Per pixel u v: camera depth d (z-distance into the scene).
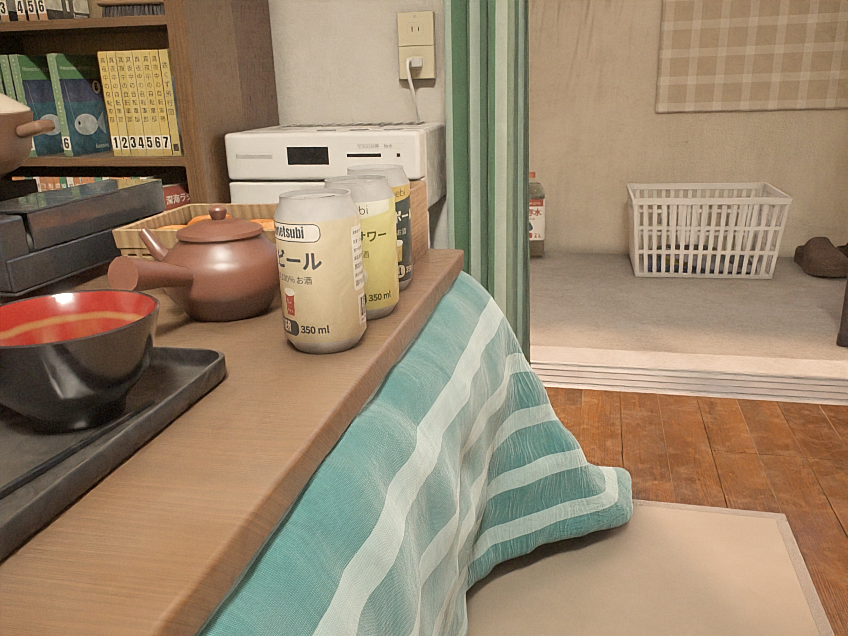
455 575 0.653
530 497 0.954
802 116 2.578
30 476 0.397
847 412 1.440
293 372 0.545
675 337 1.868
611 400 1.522
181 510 0.373
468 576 0.906
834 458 1.274
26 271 0.726
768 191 2.487
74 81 1.335
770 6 2.493
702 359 1.722
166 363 0.554
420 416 0.614
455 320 0.786
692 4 2.542
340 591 0.413
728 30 2.541
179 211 0.914
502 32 1.262
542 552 1.038
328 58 1.490
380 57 1.466
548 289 2.319
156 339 0.627
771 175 2.657
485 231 1.398
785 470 1.241
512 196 1.376
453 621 0.738
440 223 1.483
